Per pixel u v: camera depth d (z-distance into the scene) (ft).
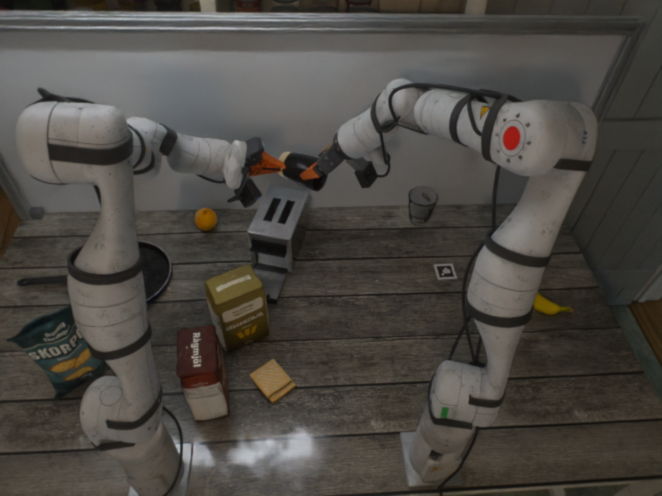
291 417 3.589
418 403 3.695
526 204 2.244
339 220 4.940
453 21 3.653
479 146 2.206
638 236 6.454
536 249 2.184
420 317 4.206
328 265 4.549
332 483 3.301
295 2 4.464
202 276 4.412
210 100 4.095
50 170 1.807
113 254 2.012
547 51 3.978
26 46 3.672
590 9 4.231
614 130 5.115
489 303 2.302
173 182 4.694
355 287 4.392
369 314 4.207
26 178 4.546
